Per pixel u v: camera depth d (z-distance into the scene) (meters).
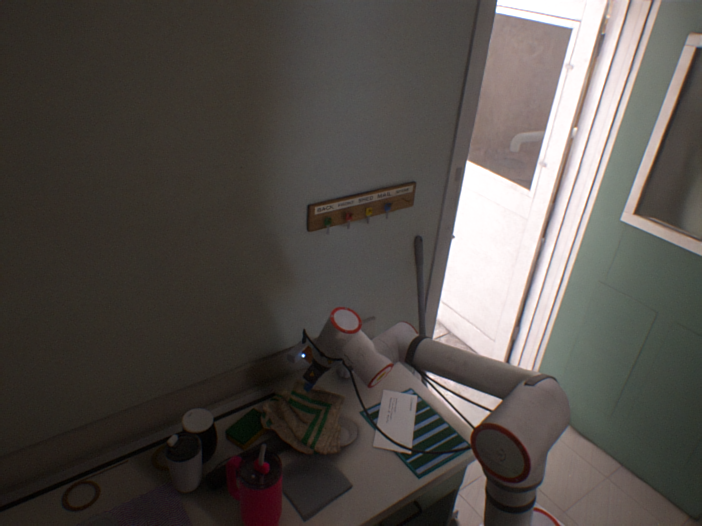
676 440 2.382
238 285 1.462
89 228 1.155
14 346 1.179
